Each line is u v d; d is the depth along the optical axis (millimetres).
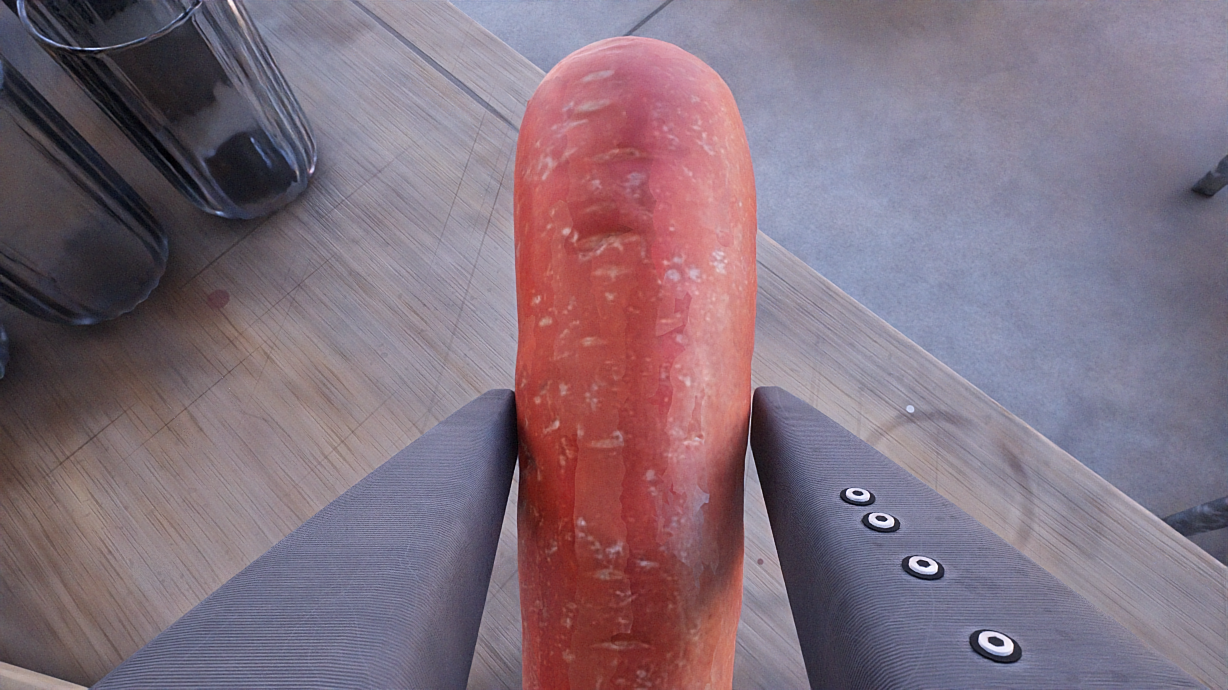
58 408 306
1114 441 1163
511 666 260
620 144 104
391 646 64
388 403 302
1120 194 1346
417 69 375
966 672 59
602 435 99
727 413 105
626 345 100
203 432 300
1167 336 1231
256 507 286
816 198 1367
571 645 98
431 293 322
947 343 1240
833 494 85
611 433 99
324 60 379
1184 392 1191
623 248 102
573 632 98
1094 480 279
